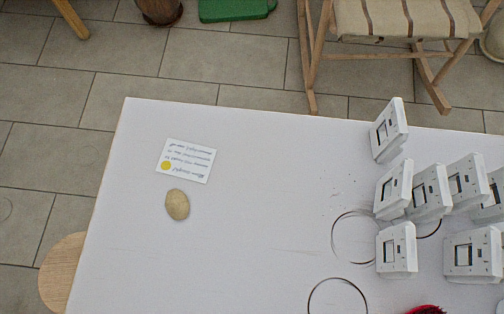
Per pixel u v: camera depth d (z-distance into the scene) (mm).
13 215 1351
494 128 1455
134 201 629
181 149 661
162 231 610
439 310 543
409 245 470
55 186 1389
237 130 675
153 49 1611
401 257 483
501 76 1541
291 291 574
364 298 567
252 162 652
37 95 1534
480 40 1602
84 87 1545
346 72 1556
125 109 693
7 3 1716
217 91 1530
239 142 666
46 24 1669
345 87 1530
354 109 1492
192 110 691
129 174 646
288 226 610
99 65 1584
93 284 581
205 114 688
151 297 573
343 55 1255
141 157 658
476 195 505
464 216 613
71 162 1423
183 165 650
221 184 638
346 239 601
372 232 605
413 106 1494
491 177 556
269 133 672
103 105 1513
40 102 1522
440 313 532
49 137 1463
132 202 628
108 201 629
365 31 1058
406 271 468
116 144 668
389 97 1510
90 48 1617
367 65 1568
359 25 1061
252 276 582
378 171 643
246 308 566
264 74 1557
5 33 1653
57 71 1576
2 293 1254
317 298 570
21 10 1700
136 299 572
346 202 624
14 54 1611
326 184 636
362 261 589
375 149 636
